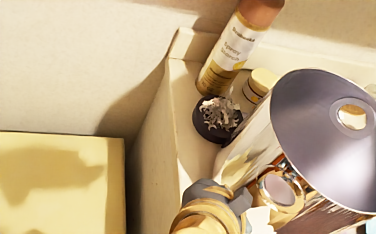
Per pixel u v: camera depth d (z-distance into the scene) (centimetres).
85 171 85.0
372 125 55.2
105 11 66.4
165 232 68.4
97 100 87.4
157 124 82.6
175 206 64.9
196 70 76.4
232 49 62.7
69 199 80.3
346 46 81.2
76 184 82.6
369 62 86.2
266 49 76.8
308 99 58.9
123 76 81.3
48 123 93.0
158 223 73.2
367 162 56.5
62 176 82.5
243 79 79.8
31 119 90.8
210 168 64.4
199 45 73.7
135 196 94.6
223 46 63.6
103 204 82.5
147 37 72.5
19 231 74.0
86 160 86.7
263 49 76.7
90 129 97.2
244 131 51.1
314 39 78.2
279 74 84.1
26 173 80.4
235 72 67.3
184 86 72.8
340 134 60.1
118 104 89.5
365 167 56.7
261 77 75.3
